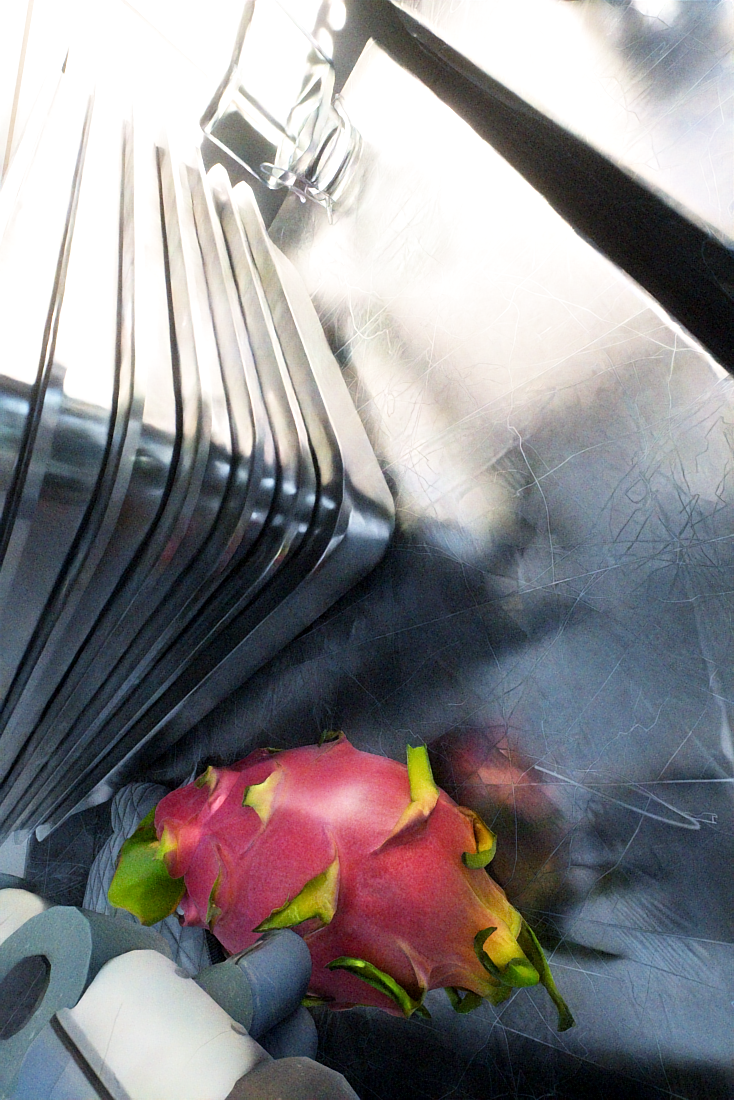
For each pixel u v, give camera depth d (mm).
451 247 227
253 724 290
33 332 111
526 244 192
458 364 209
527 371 180
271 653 255
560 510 160
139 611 163
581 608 149
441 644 189
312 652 256
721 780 115
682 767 122
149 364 134
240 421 139
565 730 146
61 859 469
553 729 149
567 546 156
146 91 361
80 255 122
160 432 122
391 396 242
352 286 291
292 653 271
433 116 257
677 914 117
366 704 216
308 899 118
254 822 130
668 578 132
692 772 120
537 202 191
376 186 290
